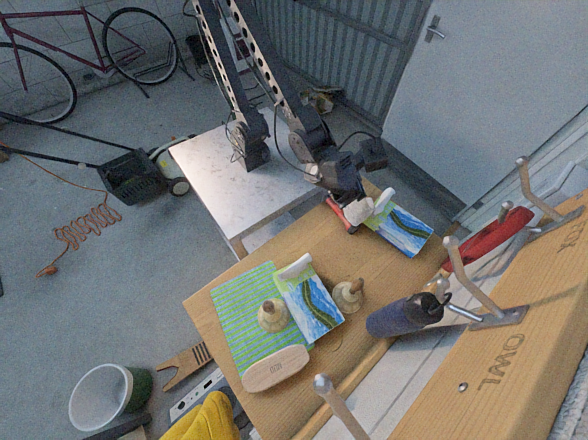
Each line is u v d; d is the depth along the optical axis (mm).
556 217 273
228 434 485
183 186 1751
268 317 536
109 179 1684
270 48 431
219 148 855
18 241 1582
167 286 1458
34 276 1462
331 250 690
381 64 1957
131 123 2247
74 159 1988
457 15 1116
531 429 125
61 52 1948
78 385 977
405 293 630
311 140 474
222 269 1525
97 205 1752
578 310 159
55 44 2098
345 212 689
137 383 1064
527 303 205
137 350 1273
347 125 2313
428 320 292
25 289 1419
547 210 276
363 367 481
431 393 212
